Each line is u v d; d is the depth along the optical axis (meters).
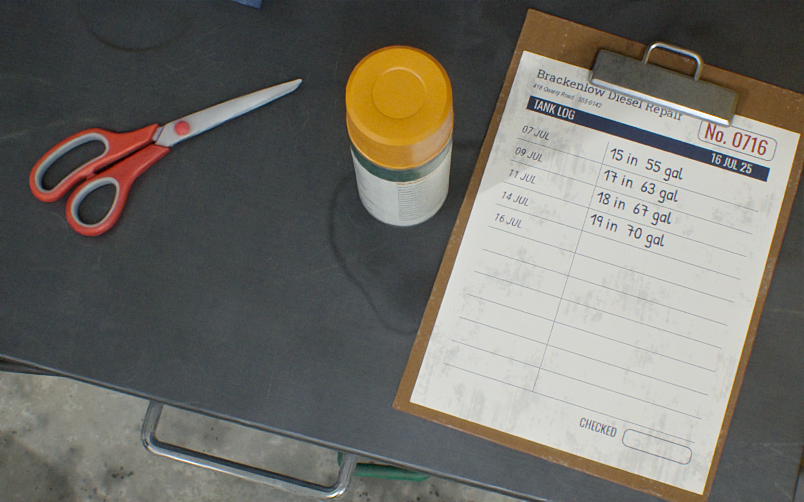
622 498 0.866
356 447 0.876
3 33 0.947
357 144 0.756
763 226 0.900
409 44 0.939
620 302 0.891
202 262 0.906
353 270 0.903
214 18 0.946
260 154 0.923
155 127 0.919
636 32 0.938
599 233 0.901
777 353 0.885
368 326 0.894
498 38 0.939
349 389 0.885
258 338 0.894
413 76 0.724
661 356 0.882
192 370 0.890
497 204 0.907
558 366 0.882
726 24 0.938
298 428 0.880
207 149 0.924
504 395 0.878
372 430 0.879
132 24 0.947
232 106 0.922
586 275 0.895
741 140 0.914
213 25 0.945
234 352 0.892
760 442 0.872
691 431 0.870
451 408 0.877
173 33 0.944
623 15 0.941
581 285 0.894
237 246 0.908
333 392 0.885
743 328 0.885
